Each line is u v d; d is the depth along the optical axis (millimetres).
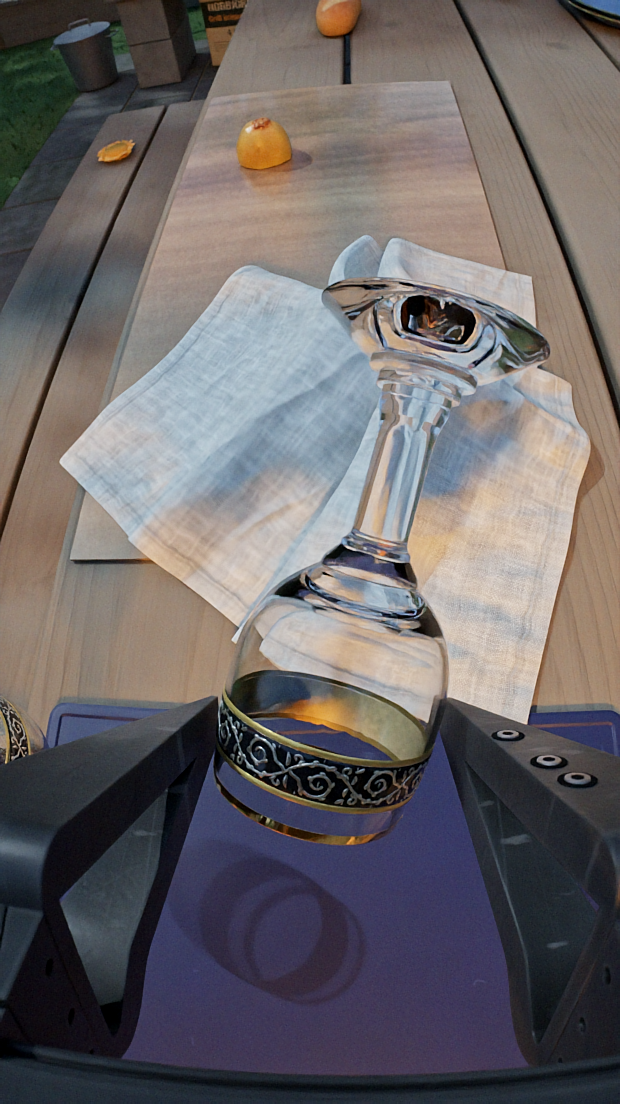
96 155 1115
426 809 226
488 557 272
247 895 217
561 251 379
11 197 1946
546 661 251
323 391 279
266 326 331
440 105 488
